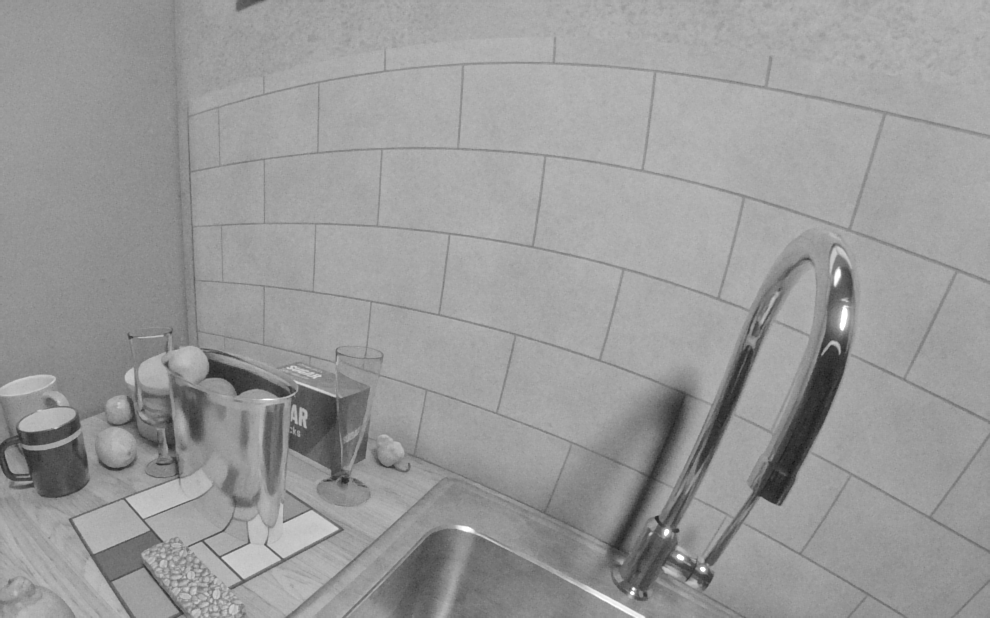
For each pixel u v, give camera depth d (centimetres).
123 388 77.7
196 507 49.5
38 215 52.3
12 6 32.2
